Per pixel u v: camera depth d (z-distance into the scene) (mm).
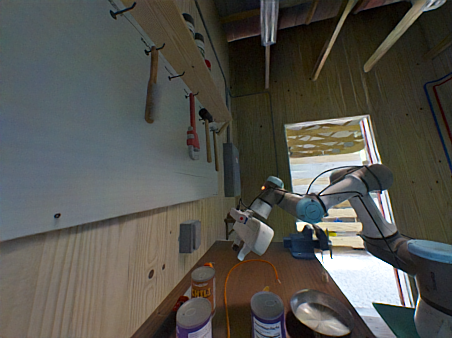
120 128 369
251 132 1935
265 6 1043
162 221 533
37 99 234
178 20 455
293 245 783
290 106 1895
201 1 1167
